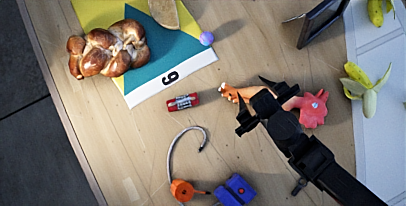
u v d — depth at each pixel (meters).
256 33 1.046
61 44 1.041
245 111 0.883
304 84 1.040
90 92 1.034
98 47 0.979
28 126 1.822
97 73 0.990
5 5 1.856
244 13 1.049
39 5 1.047
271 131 0.770
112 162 1.024
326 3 0.840
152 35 1.043
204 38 1.008
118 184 1.021
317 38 1.047
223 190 0.949
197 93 1.036
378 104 1.038
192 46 1.042
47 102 1.830
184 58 1.040
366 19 1.051
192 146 1.028
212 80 1.038
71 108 1.031
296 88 0.884
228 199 0.945
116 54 0.987
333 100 1.038
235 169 1.026
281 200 1.022
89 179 1.021
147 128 1.030
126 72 1.037
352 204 0.673
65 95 1.033
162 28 1.044
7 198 1.801
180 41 1.043
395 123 1.035
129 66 0.989
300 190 1.024
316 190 1.024
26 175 1.809
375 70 1.043
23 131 1.821
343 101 1.038
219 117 1.033
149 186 1.021
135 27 0.987
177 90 1.036
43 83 1.835
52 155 1.815
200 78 1.038
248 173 1.025
